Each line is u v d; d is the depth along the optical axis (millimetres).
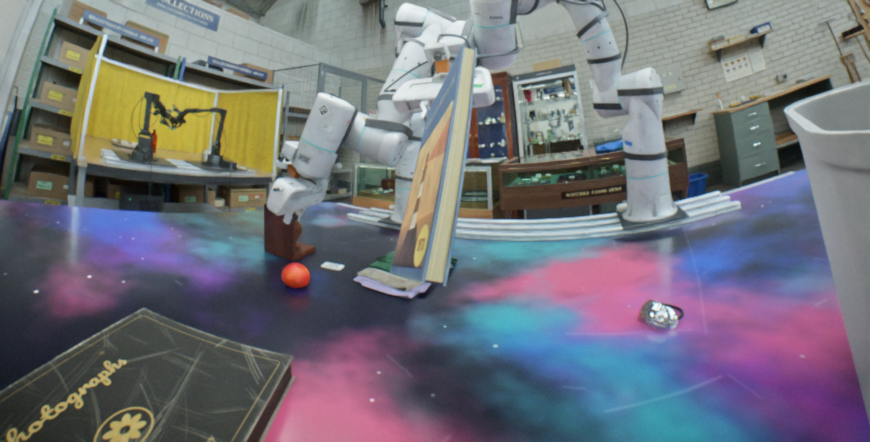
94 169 857
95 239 287
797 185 304
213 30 3534
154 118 2105
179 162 1534
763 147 1567
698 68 2638
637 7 3359
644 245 412
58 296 125
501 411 120
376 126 670
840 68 1391
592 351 174
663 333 158
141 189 1504
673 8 3070
